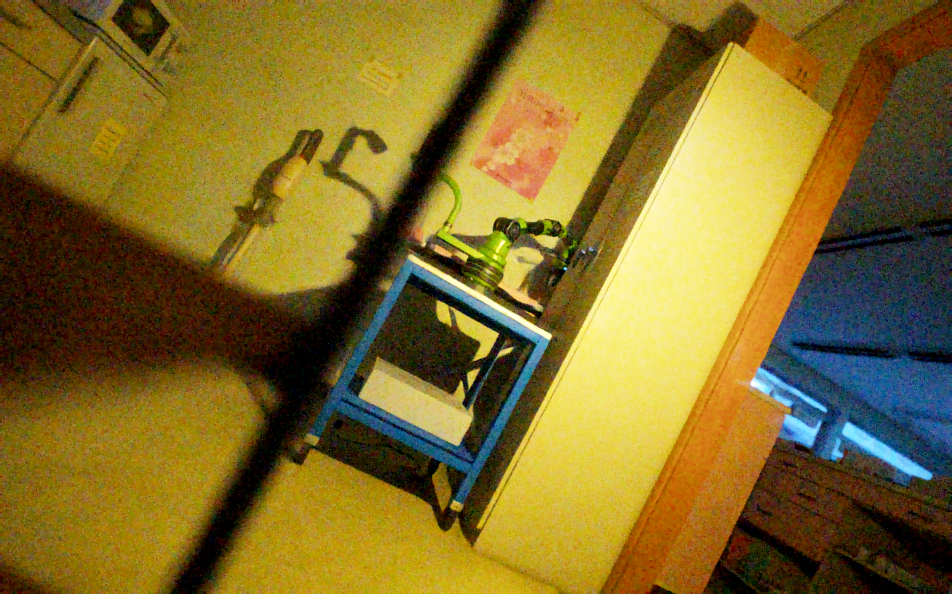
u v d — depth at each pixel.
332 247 2.089
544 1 0.314
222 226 2.009
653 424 1.427
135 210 1.949
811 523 2.448
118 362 0.121
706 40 2.355
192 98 1.983
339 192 2.092
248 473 0.279
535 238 2.250
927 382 4.749
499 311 1.385
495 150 2.211
